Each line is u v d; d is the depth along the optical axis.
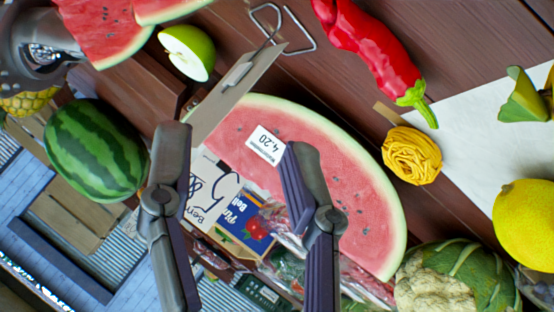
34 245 5.946
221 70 0.625
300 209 0.157
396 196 0.503
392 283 0.695
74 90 6.639
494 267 0.509
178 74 0.649
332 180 0.512
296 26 0.429
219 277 2.386
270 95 0.497
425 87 0.382
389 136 0.445
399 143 0.428
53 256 5.992
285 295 2.307
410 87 0.347
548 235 0.331
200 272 6.709
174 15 0.351
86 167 0.948
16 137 2.230
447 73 0.350
